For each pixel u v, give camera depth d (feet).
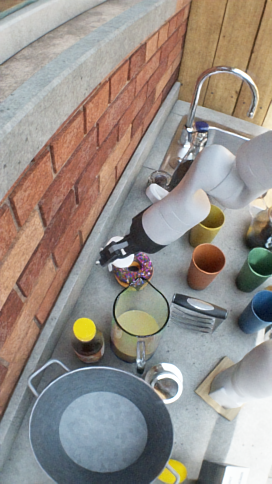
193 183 1.492
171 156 3.679
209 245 2.584
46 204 1.674
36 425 1.624
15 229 1.421
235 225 3.209
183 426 2.113
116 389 2.107
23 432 1.964
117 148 2.654
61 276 2.310
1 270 1.394
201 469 1.886
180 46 3.698
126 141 2.857
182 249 2.995
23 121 1.008
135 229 1.934
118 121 2.441
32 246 1.653
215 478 1.567
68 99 1.268
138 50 2.226
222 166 1.410
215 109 4.523
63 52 1.264
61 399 1.938
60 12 1.393
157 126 3.600
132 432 2.046
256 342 2.534
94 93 1.801
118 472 1.818
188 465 1.932
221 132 4.111
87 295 2.661
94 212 2.619
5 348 1.665
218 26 3.458
